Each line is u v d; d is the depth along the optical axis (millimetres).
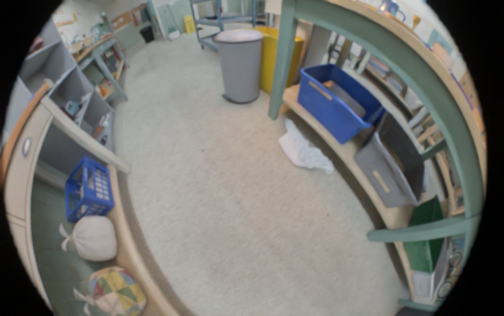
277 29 732
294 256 623
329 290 500
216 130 958
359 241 608
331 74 727
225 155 877
